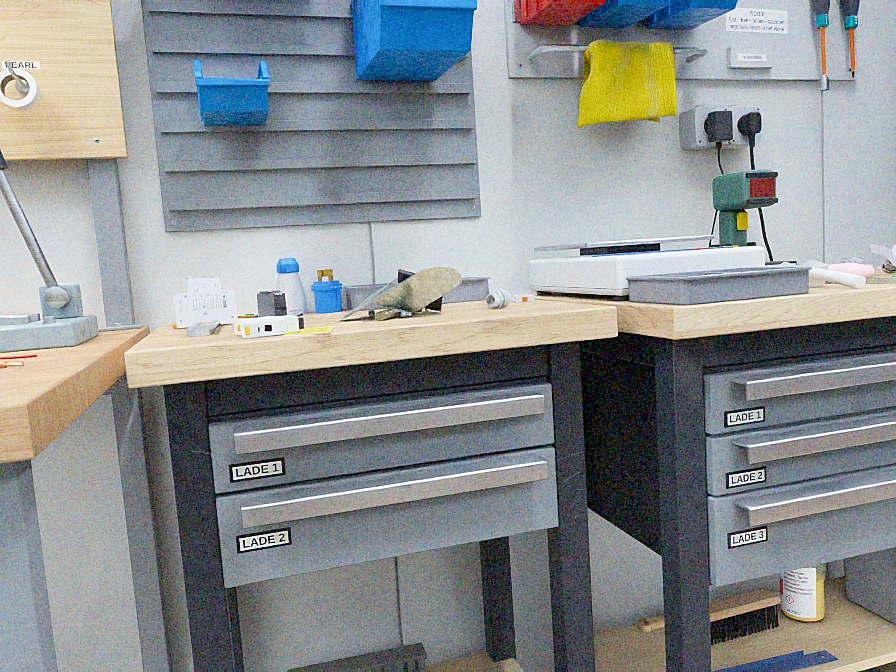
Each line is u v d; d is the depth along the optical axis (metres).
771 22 1.469
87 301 1.156
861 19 1.550
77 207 1.141
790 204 1.535
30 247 0.929
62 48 1.070
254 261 1.226
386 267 1.293
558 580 1.006
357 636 1.332
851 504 0.972
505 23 1.317
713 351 0.950
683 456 0.940
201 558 0.851
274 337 0.815
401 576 1.348
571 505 0.989
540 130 1.357
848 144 1.567
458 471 0.902
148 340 0.887
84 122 1.087
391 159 1.264
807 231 1.554
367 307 1.187
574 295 1.217
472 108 1.309
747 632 1.374
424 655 1.266
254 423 0.847
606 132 1.397
